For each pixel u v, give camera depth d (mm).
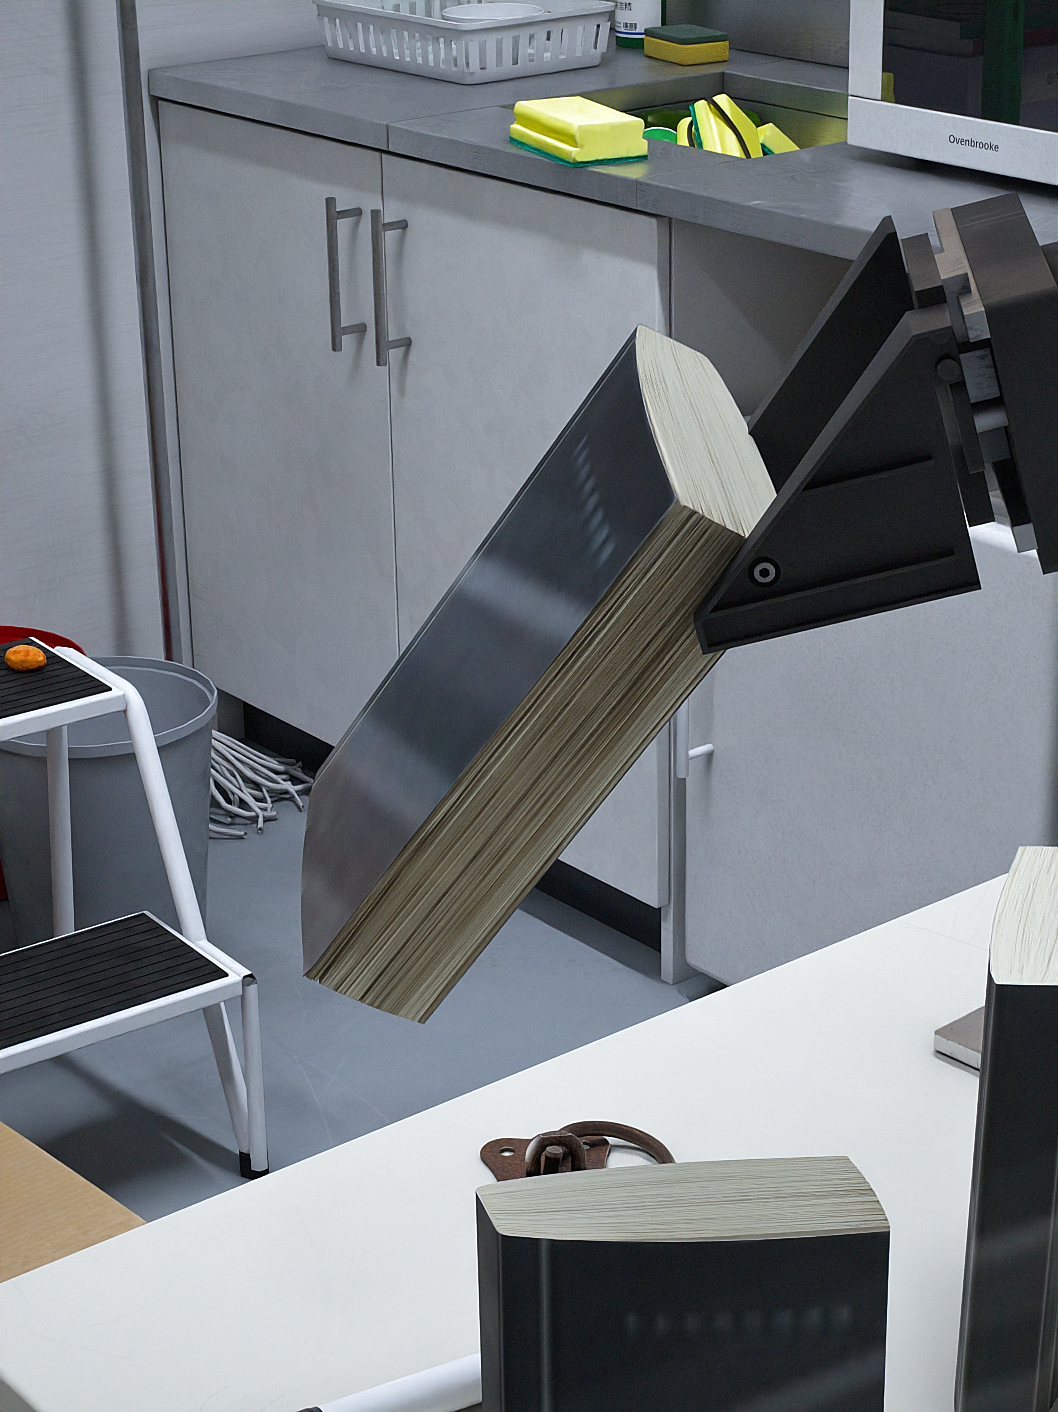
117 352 3454
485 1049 2926
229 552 3509
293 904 3249
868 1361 818
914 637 2605
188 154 3359
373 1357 1051
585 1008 3005
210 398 3455
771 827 2831
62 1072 2895
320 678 3415
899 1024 1282
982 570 2517
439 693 798
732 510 738
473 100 3136
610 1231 804
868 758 2694
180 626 3625
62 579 3495
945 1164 1170
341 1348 1057
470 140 2921
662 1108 1216
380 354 3077
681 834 2993
